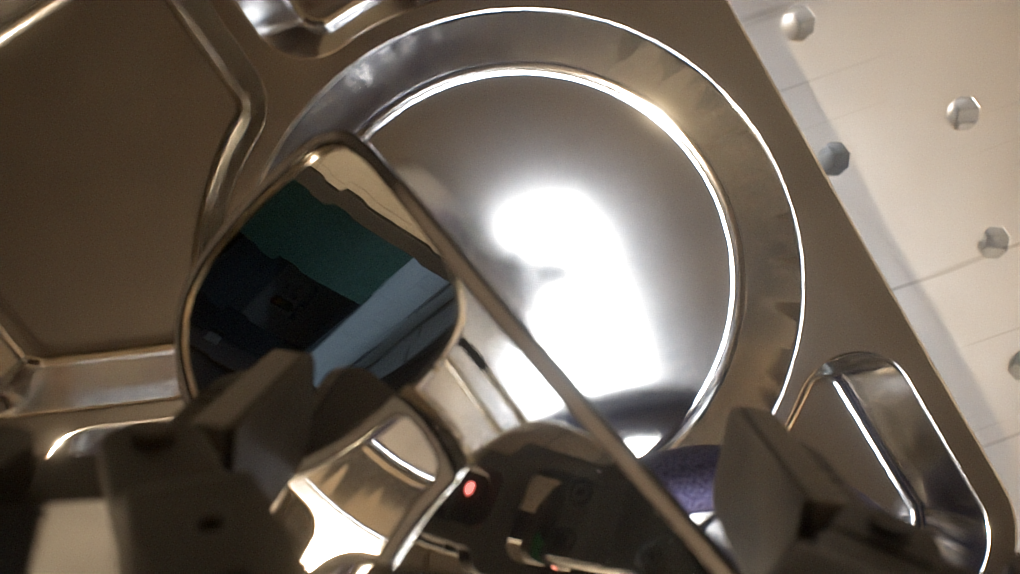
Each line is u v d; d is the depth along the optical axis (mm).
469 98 261
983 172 277
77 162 255
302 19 252
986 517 271
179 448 91
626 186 269
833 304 256
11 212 256
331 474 260
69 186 256
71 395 250
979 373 289
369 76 242
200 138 257
